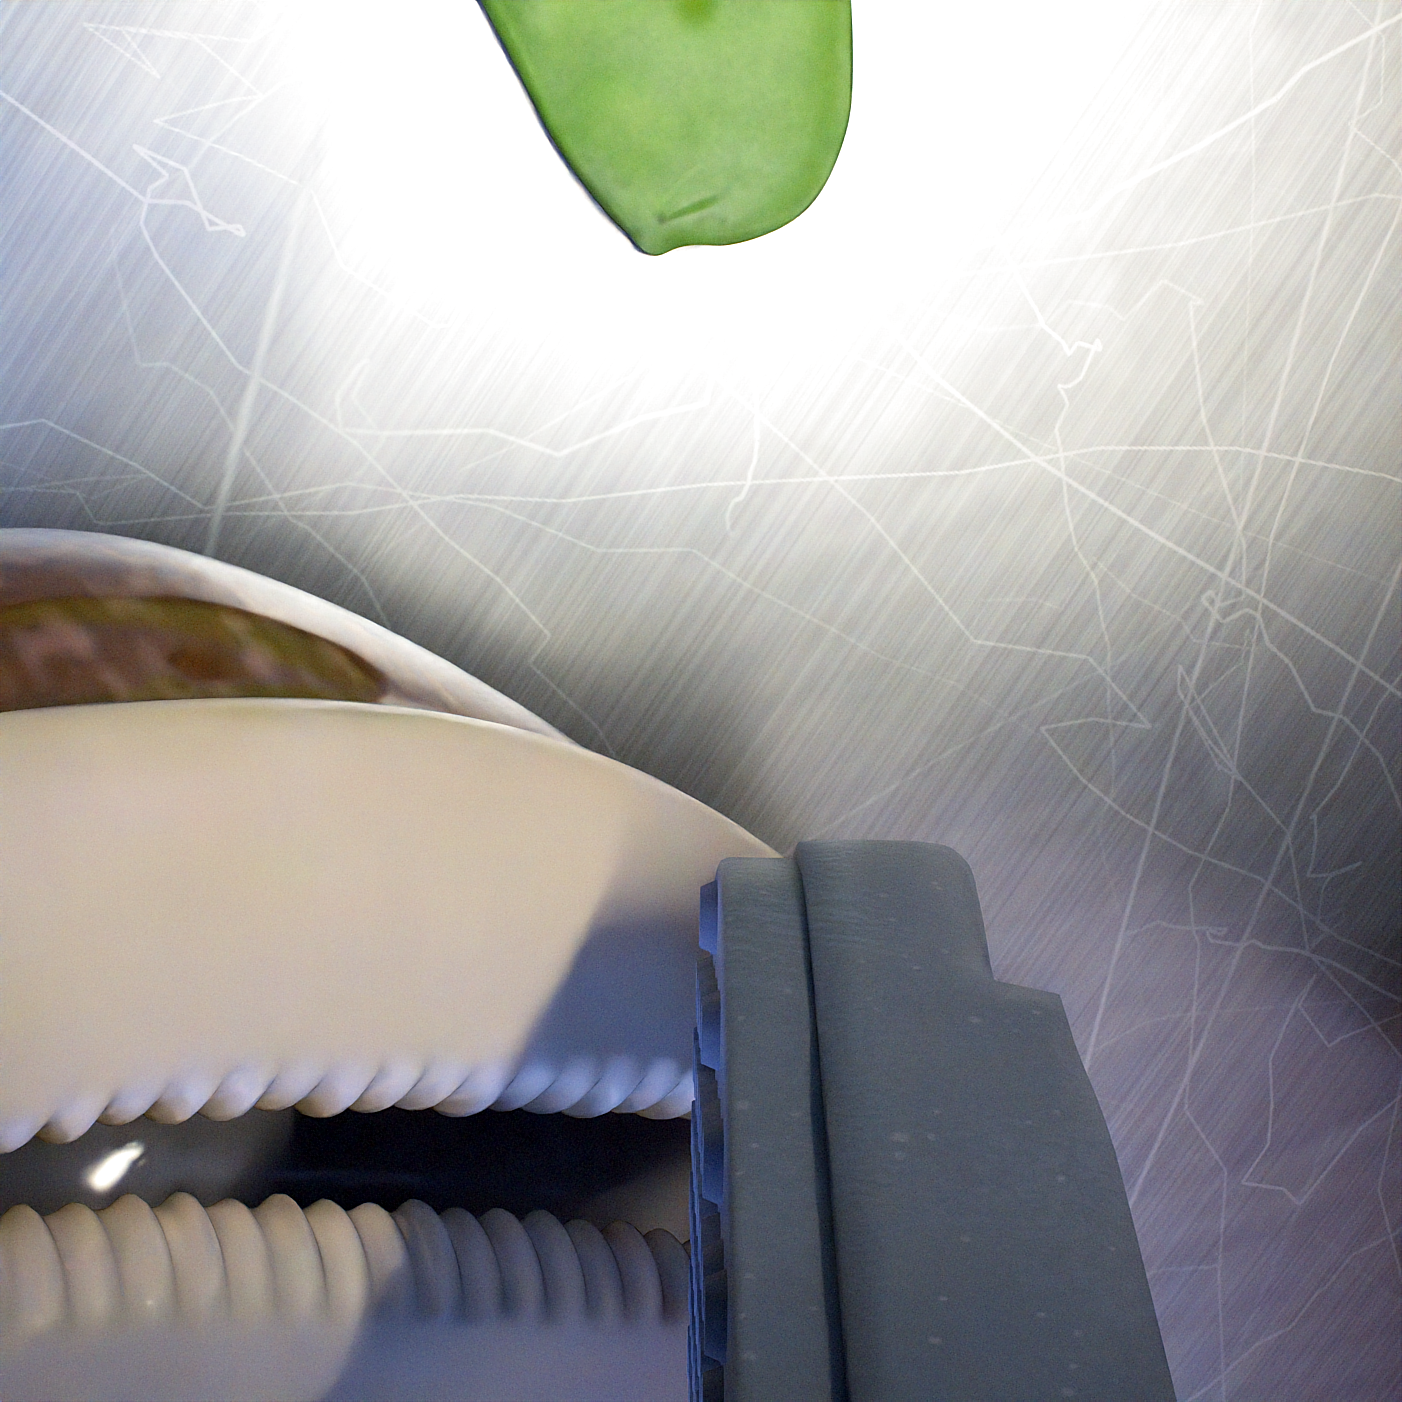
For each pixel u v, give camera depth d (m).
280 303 0.143
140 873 0.096
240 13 0.139
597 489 0.147
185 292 0.142
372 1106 0.108
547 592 0.148
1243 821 0.157
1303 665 0.155
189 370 0.143
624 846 0.113
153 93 0.139
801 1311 0.073
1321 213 0.149
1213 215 0.148
